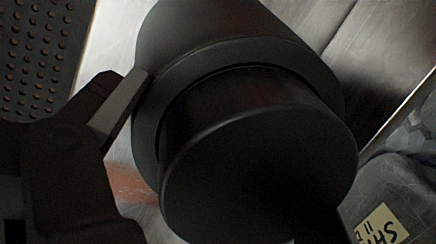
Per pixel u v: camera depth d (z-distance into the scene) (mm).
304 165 78
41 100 1076
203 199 78
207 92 78
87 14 944
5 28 914
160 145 86
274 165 75
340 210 97
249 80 77
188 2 122
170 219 80
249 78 78
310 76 91
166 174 70
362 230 215
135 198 263
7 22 906
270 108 65
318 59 88
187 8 115
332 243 89
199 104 75
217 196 78
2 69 985
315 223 95
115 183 248
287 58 86
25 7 892
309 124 69
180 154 68
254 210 85
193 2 119
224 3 111
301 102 68
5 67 983
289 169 77
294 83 81
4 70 988
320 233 95
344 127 73
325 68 91
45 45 968
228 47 81
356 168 83
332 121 70
